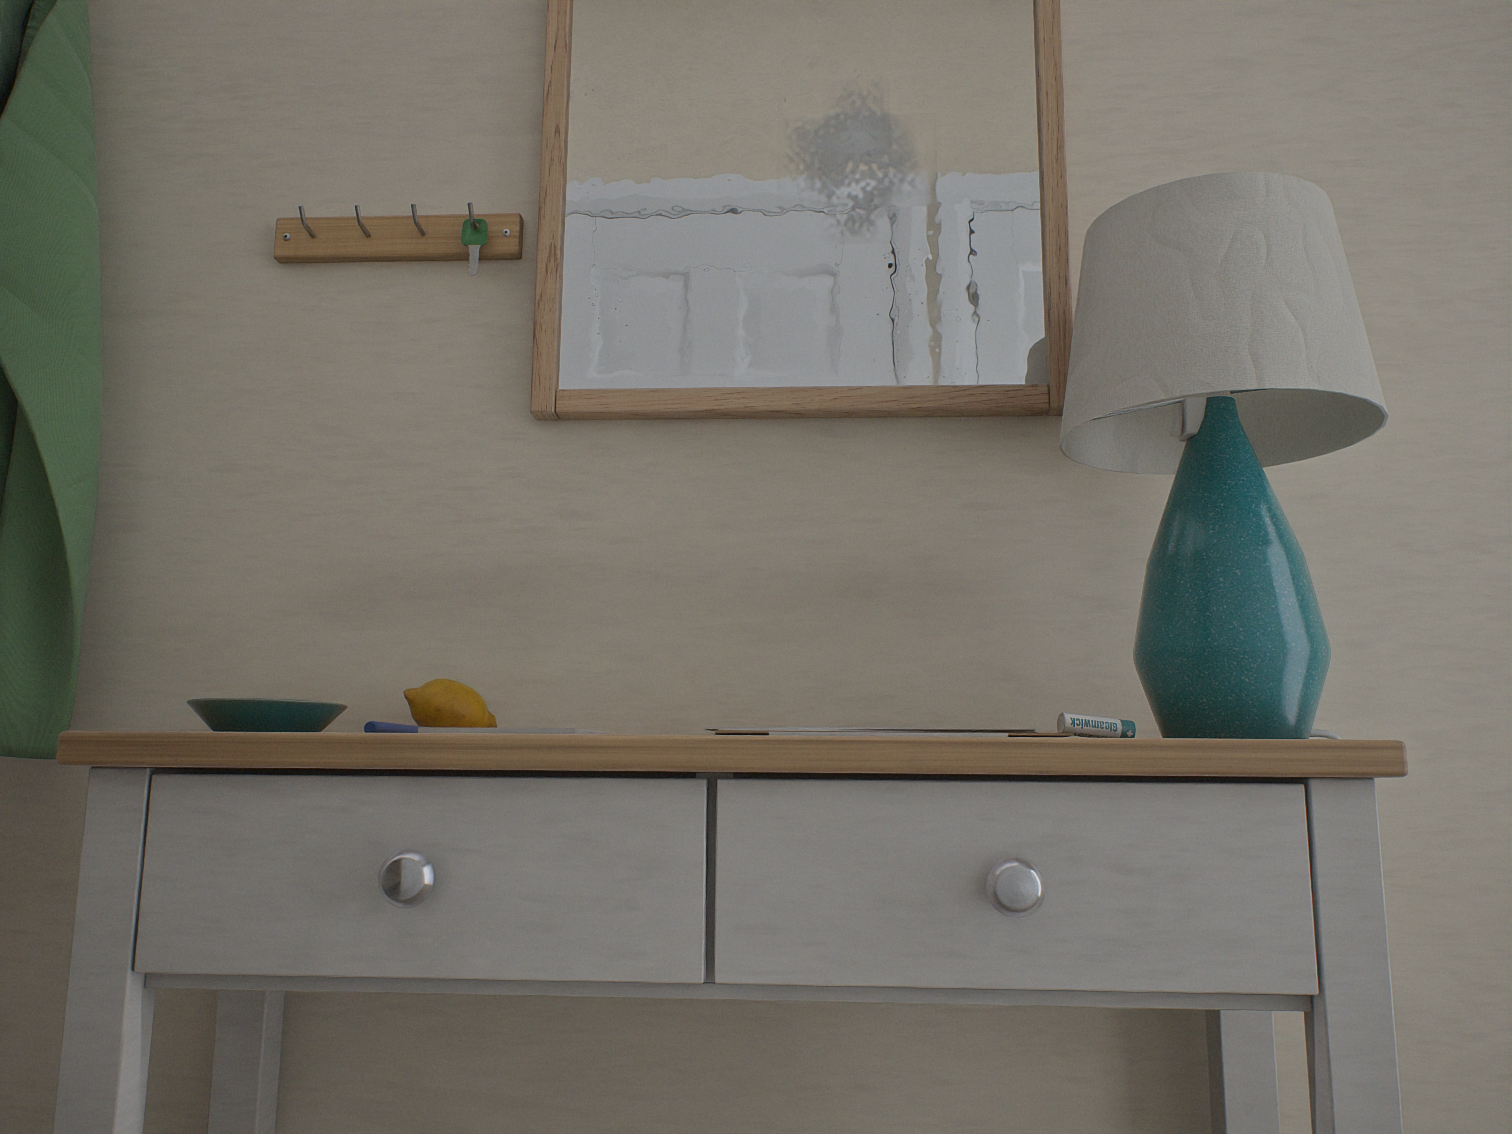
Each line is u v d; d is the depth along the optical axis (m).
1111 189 1.064
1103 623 0.999
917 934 0.728
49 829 1.022
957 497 1.024
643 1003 0.968
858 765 0.729
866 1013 0.957
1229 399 0.865
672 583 1.026
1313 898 0.722
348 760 0.748
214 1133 0.923
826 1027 0.957
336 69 1.130
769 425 1.045
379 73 1.127
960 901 0.729
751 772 0.779
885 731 0.801
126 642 1.046
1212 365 0.779
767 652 1.011
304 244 1.086
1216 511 0.825
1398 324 1.027
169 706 1.034
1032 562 1.011
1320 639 0.801
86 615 1.052
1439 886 0.947
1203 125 1.069
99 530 1.065
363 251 1.082
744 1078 0.954
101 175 1.126
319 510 1.056
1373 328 1.028
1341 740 0.717
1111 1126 0.932
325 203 1.107
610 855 0.747
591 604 1.027
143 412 1.082
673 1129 0.950
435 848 0.754
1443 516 0.997
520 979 0.737
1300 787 0.729
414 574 1.041
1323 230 0.820
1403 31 1.073
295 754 0.751
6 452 1.006
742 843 0.743
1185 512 0.839
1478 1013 0.930
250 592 1.047
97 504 1.070
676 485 1.041
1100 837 0.731
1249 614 0.791
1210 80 1.076
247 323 1.091
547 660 1.021
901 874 0.734
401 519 1.050
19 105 1.010
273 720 0.836
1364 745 0.714
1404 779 0.963
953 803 0.740
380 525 1.051
